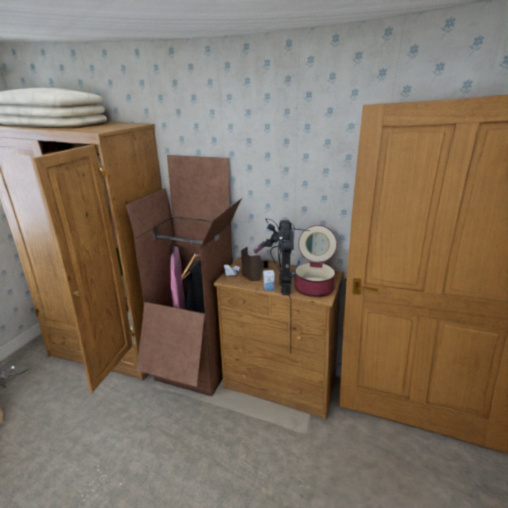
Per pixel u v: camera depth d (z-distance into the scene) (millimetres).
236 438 2554
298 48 2261
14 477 2450
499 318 2173
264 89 2415
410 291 2263
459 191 1985
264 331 2575
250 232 2842
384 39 2097
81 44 2793
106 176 2418
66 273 2197
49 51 2914
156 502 2238
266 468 2371
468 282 2149
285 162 2536
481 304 2171
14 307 3435
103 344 2583
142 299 2913
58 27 2031
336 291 2419
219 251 2679
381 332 2429
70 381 3109
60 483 2384
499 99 1805
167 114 2737
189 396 2885
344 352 2568
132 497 2272
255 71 2397
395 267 2239
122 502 2254
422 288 2246
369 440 2528
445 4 1845
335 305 2549
